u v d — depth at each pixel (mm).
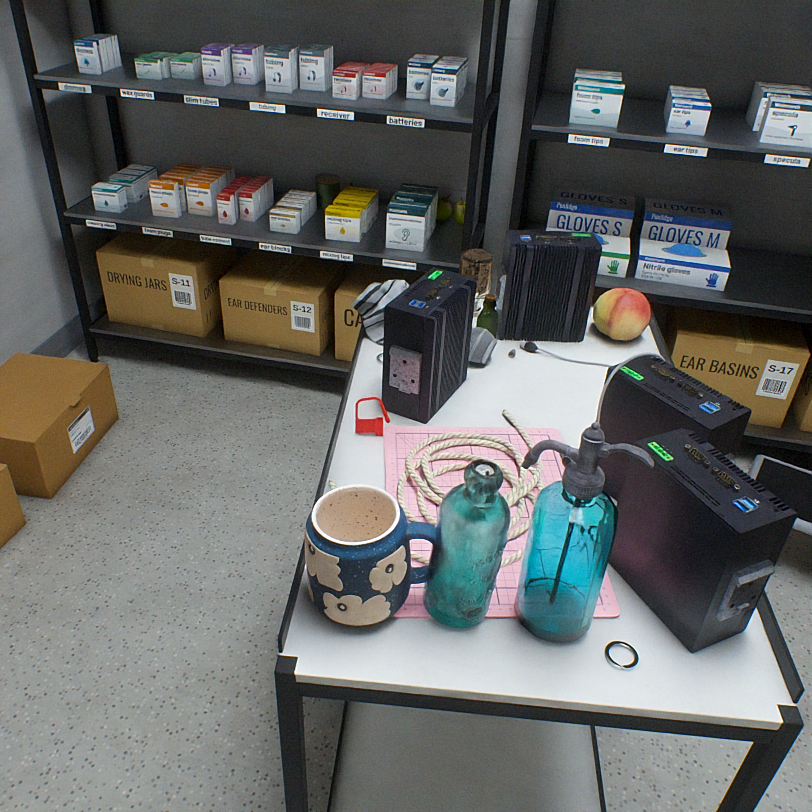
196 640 1741
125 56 2397
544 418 988
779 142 1860
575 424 980
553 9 2099
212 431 2390
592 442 593
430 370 919
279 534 2031
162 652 1711
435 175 2473
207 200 2365
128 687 1635
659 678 669
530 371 1082
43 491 2091
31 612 1787
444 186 2487
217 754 1519
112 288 2570
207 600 1838
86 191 2695
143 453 2287
